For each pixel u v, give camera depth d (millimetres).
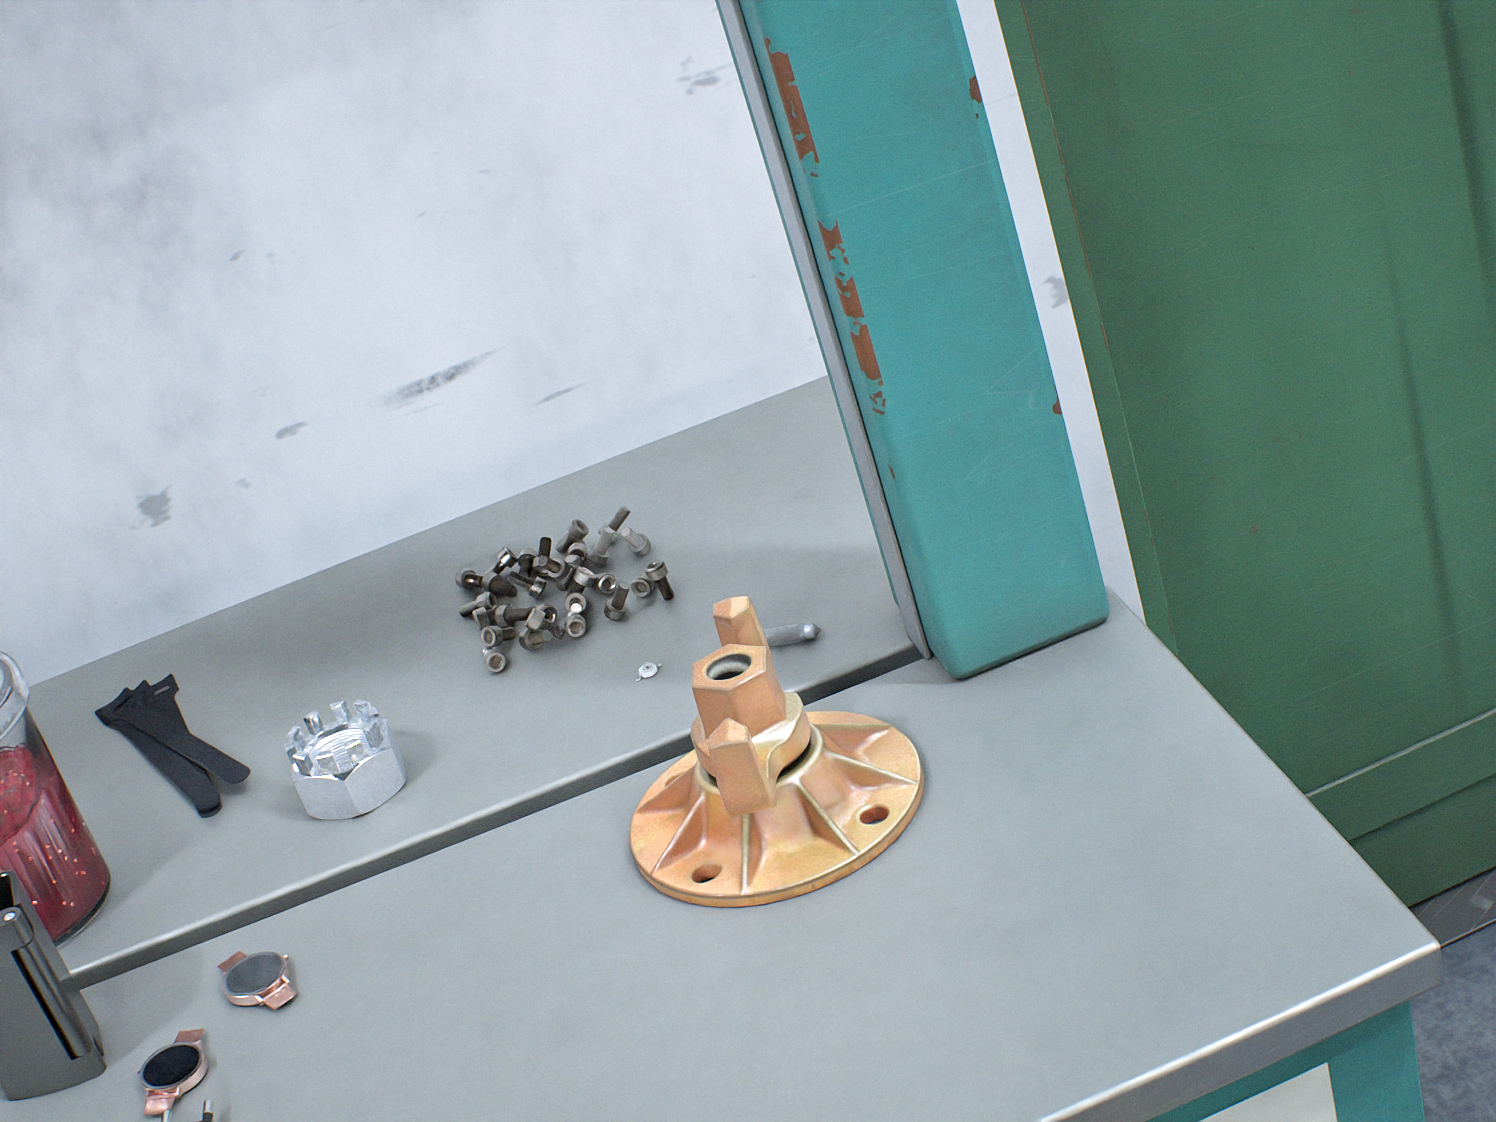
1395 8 1574
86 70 1227
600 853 975
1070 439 1484
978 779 947
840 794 942
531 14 1282
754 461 1236
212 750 1118
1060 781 930
